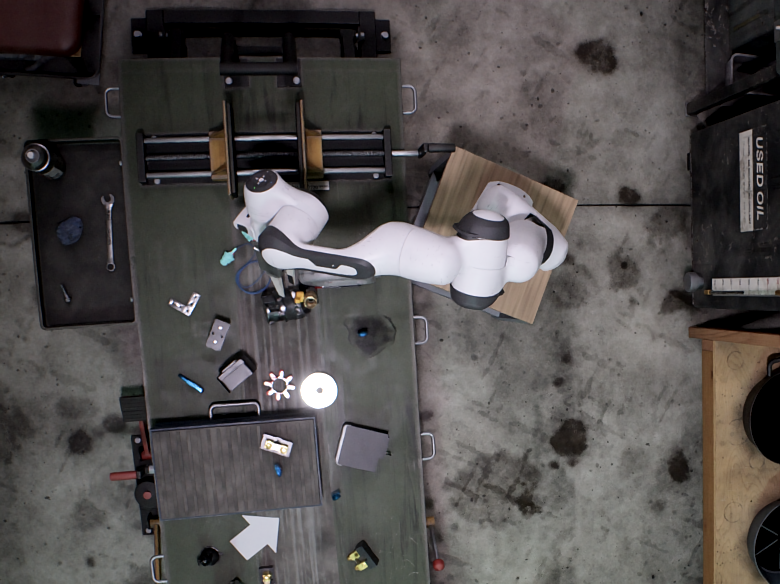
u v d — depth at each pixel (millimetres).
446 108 2852
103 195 2155
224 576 2358
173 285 2200
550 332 3082
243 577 2373
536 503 3171
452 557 3111
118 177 2159
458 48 2830
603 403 3183
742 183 2718
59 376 2637
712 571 3212
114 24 2514
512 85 2901
